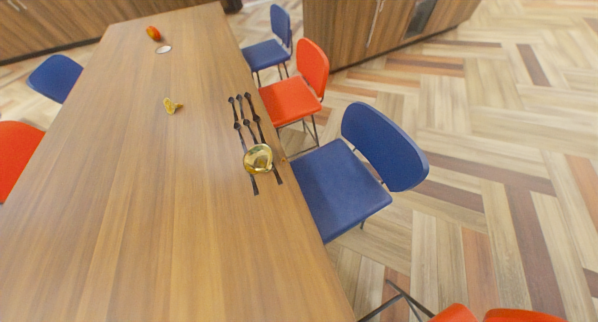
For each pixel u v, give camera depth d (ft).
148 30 3.515
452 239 3.803
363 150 2.516
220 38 3.535
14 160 2.818
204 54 3.217
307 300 1.135
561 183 4.227
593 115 5.157
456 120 5.558
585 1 8.714
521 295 3.237
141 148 2.043
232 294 1.193
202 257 1.338
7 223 1.667
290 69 8.192
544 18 8.227
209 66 2.962
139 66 3.164
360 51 6.986
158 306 1.202
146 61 3.250
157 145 2.047
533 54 6.916
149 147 2.041
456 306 1.707
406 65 7.418
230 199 1.579
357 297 3.417
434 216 4.083
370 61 7.871
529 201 4.079
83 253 1.448
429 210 4.165
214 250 1.357
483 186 4.358
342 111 6.310
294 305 1.128
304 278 1.200
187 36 3.726
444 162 4.808
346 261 3.752
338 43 6.346
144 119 2.333
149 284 1.279
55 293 1.310
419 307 2.332
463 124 5.445
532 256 3.529
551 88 5.879
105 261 1.397
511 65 6.703
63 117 2.508
